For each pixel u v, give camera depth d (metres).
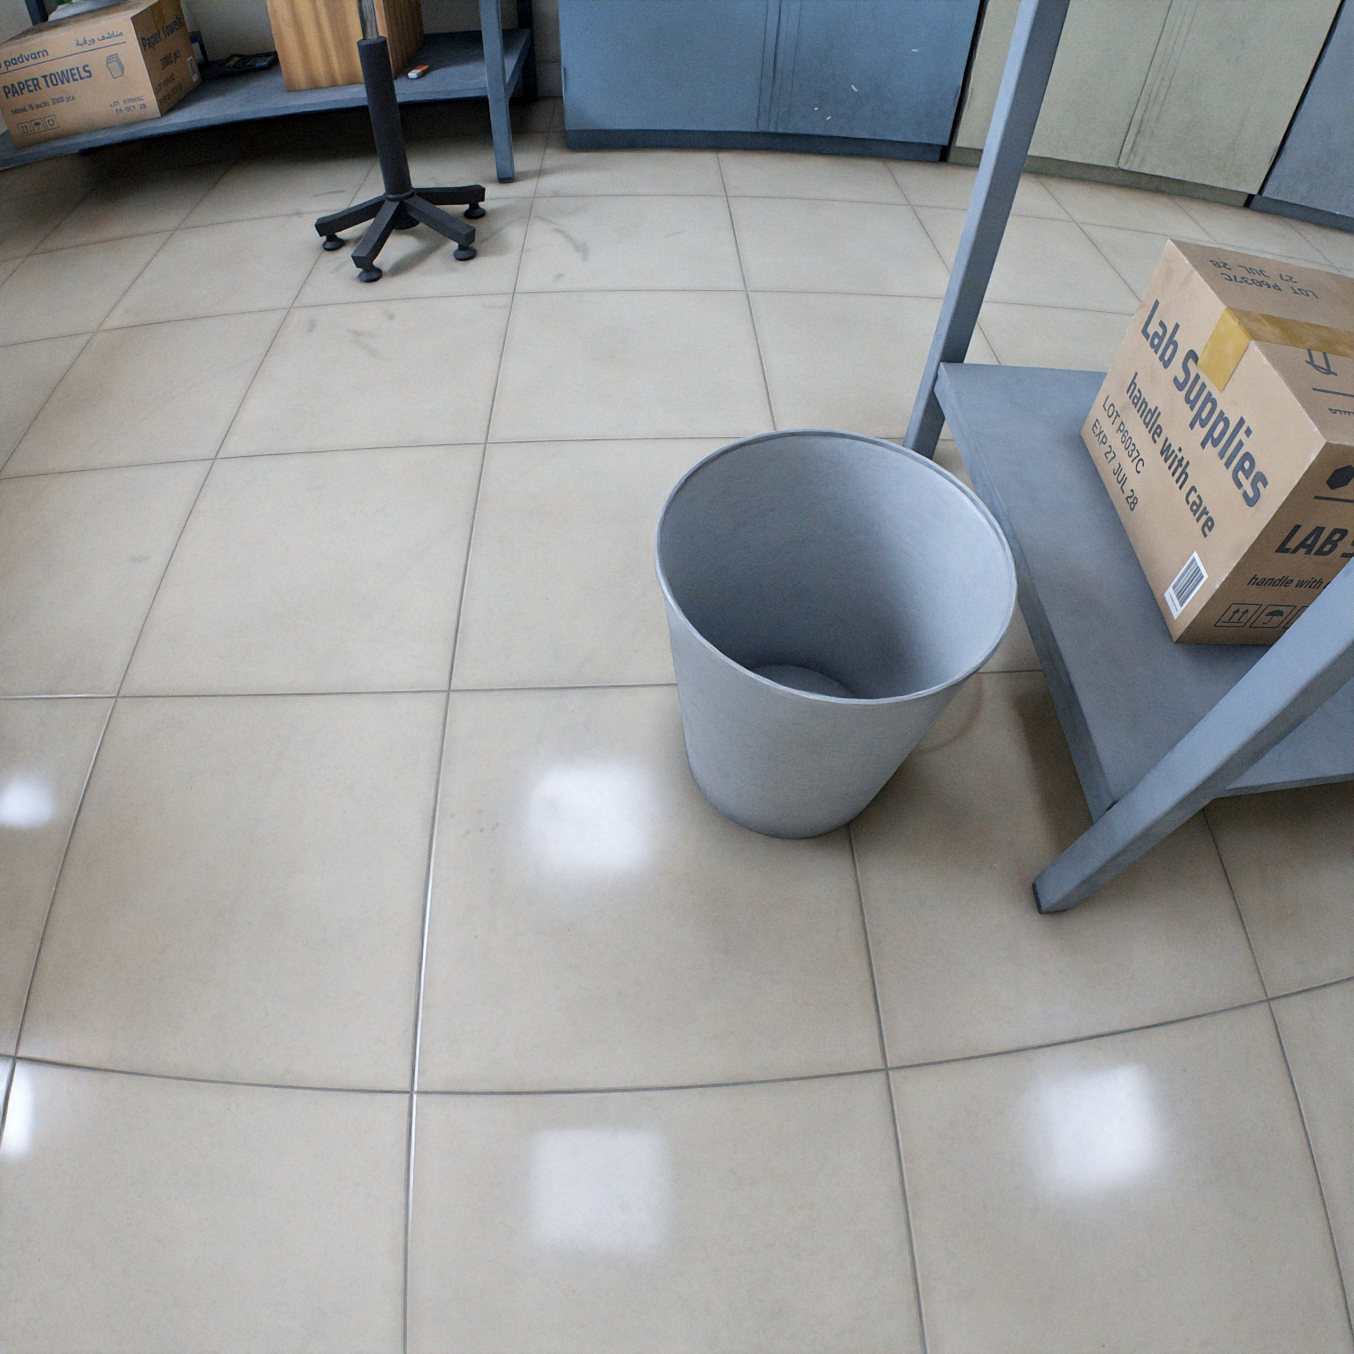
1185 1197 0.565
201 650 0.850
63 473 1.017
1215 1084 0.623
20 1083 0.559
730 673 0.528
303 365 1.172
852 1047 0.647
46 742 0.765
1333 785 0.813
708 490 0.645
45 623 0.859
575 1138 0.593
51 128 1.368
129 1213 0.513
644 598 0.924
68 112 1.351
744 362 1.208
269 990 0.642
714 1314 0.517
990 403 0.890
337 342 1.210
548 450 1.067
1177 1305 0.511
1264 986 0.677
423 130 1.782
